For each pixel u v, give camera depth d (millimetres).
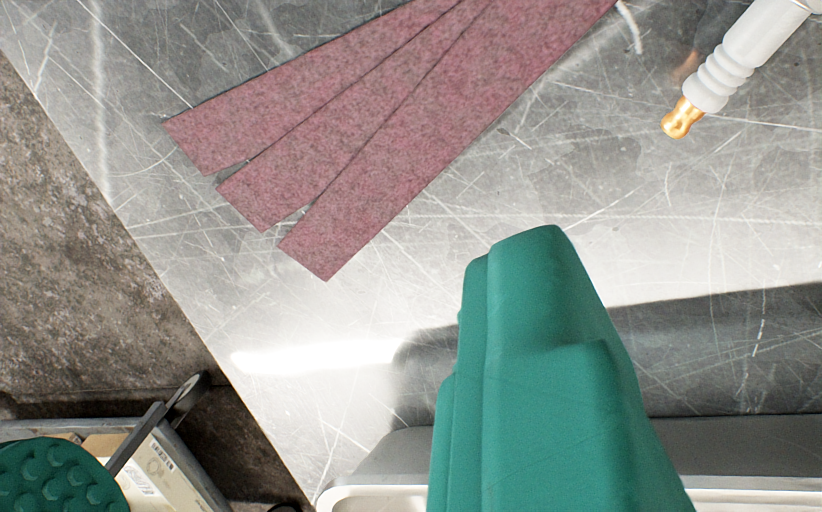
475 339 73
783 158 173
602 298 213
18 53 232
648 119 178
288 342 272
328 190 221
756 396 216
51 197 1665
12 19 225
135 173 246
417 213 217
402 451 259
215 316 277
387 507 287
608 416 57
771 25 145
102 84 228
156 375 1950
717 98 156
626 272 205
